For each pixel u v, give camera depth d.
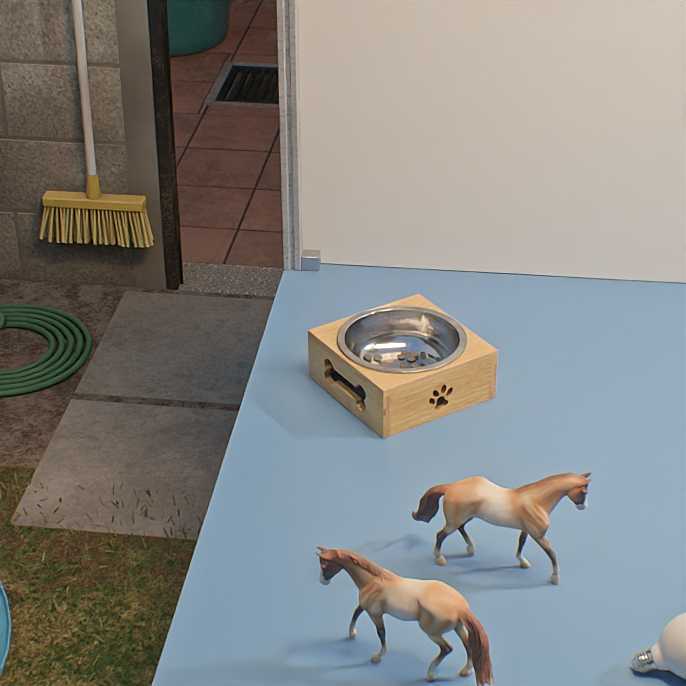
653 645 1.987
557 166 2.719
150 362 3.980
